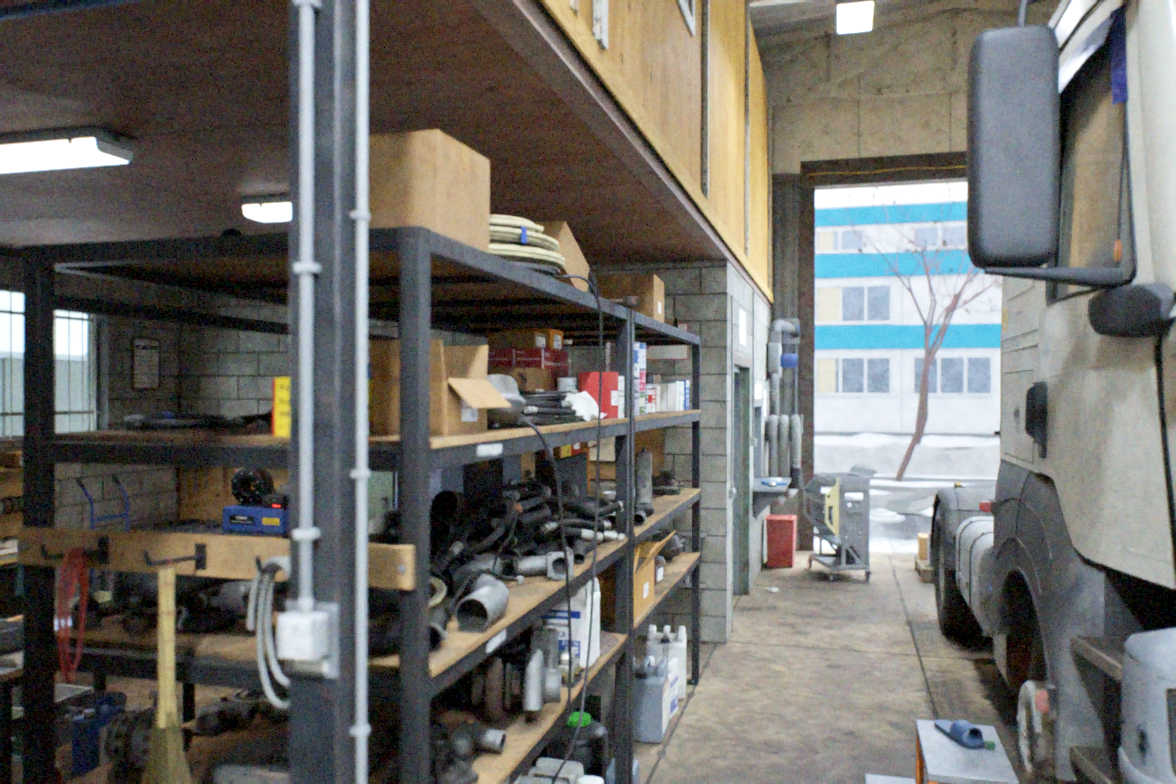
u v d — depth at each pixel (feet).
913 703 17.834
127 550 6.952
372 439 6.673
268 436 7.058
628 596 12.685
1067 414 10.229
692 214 16.514
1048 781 11.215
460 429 7.468
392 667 6.636
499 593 7.929
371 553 6.408
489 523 10.571
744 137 25.153
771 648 21.658
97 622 7.658
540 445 8.945
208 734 8.789
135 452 7.016
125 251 7.033
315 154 5.074
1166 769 7.592
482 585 8.193
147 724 7.763
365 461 5.182
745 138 25.254
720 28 20.135
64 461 7.194
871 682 19.127
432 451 6.580
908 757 15.186
